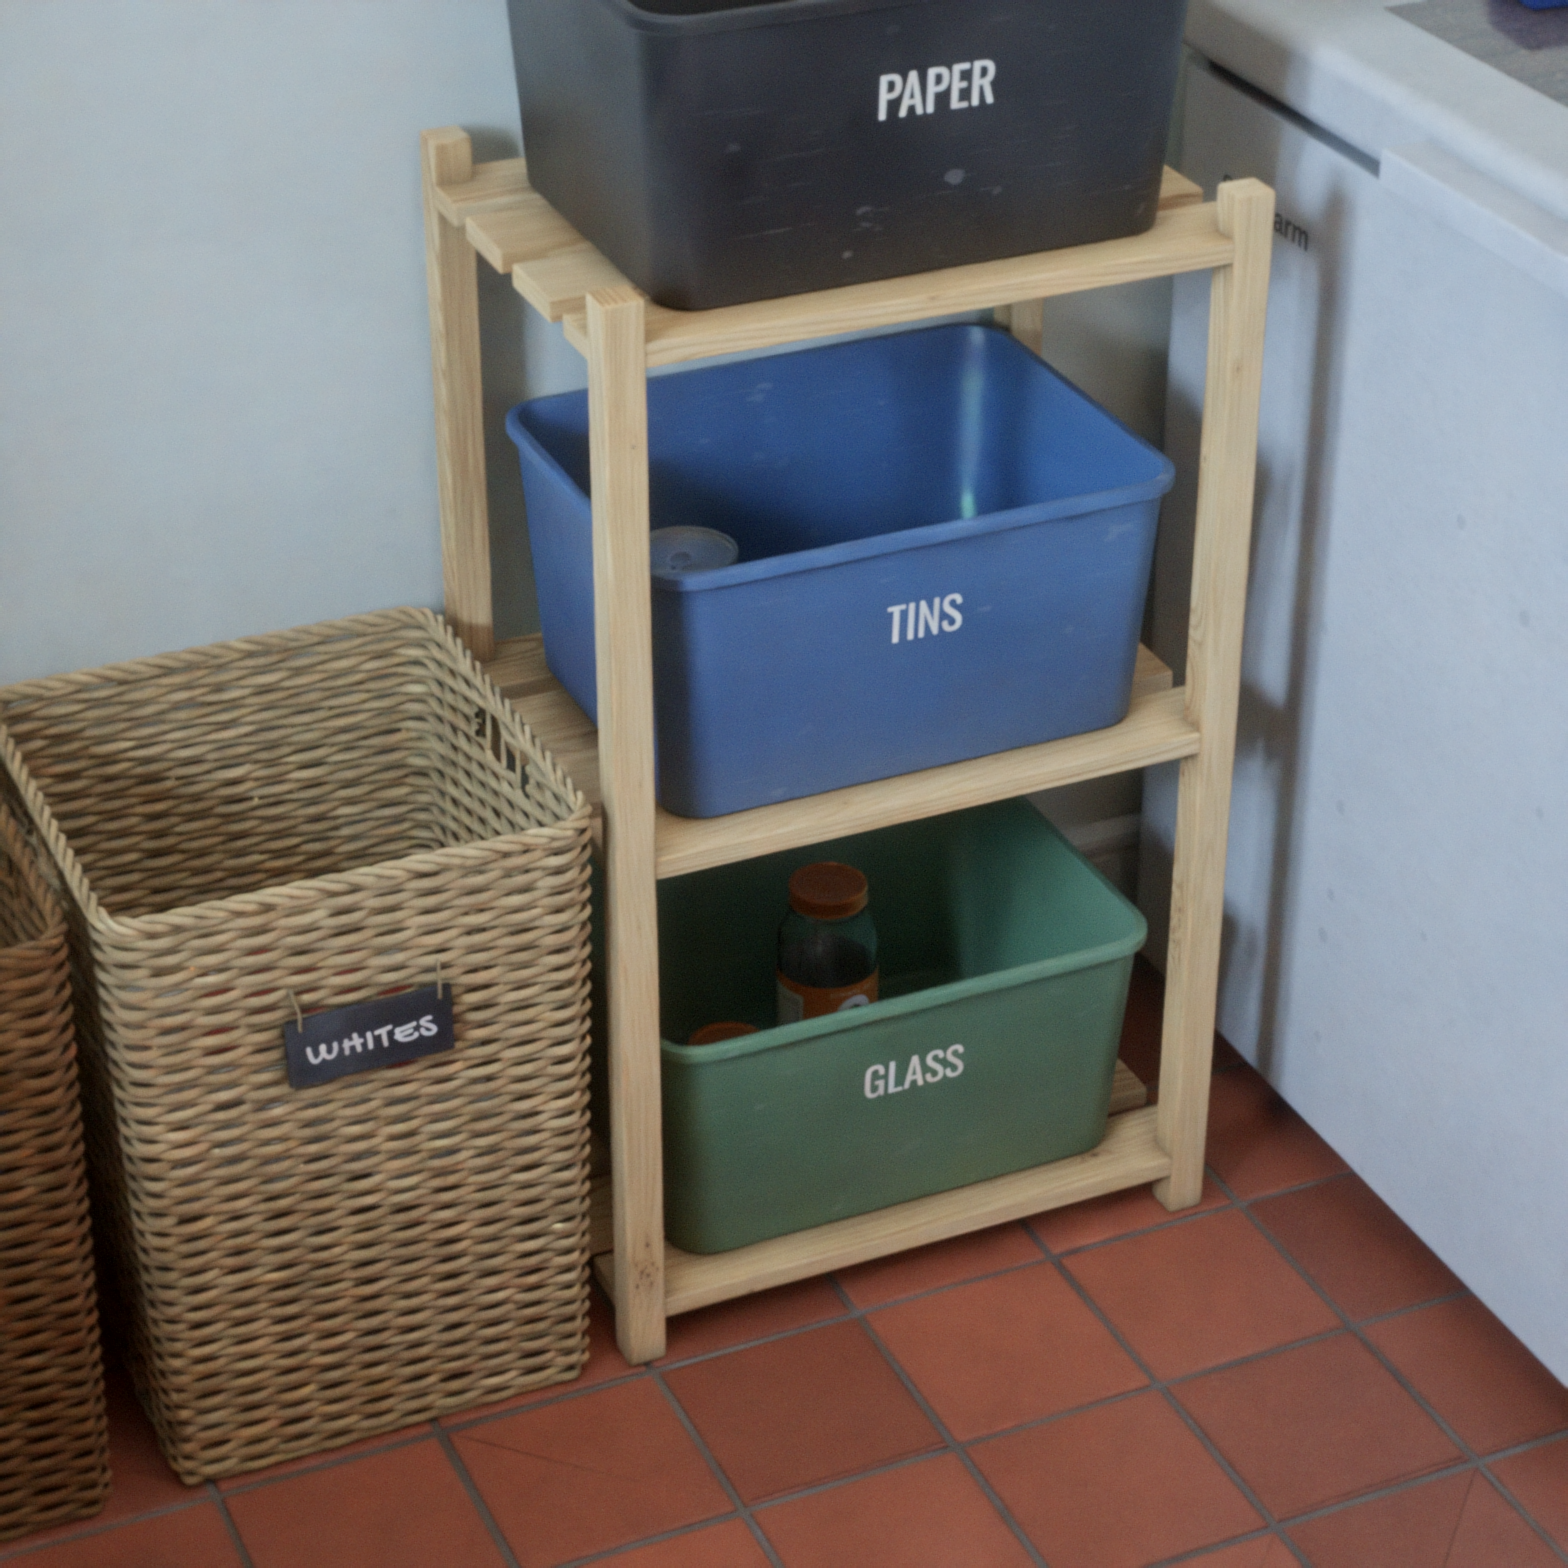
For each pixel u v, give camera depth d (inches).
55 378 93.27
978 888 110.60
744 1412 97.63
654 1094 94.95
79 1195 88.80
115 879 99.12
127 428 94.78
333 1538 93.31
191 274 93.49
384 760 100.94
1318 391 96.90
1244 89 97.78
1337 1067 103.83
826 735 93.24
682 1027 109.42
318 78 92.41
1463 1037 96.99
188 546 97.15
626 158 85.32
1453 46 93.08
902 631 92.48
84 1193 90.16
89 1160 96.12
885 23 83.83
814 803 93.88
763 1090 97.73
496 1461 95.88
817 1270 100.50
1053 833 105.53
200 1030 87.66
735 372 99.81
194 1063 88.11
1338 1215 105.22
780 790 93.57
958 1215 101.93
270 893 86.58
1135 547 94.28
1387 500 94.82
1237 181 90.17
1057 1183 103.24
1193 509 104.78
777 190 84.99
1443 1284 102.44
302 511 98.09
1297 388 97.88
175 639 98.31
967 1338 100.31
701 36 81.99
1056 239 89.11
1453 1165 98.90
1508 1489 95.02
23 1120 86.87
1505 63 91.82
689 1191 99.00
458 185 93.13
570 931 90.89
